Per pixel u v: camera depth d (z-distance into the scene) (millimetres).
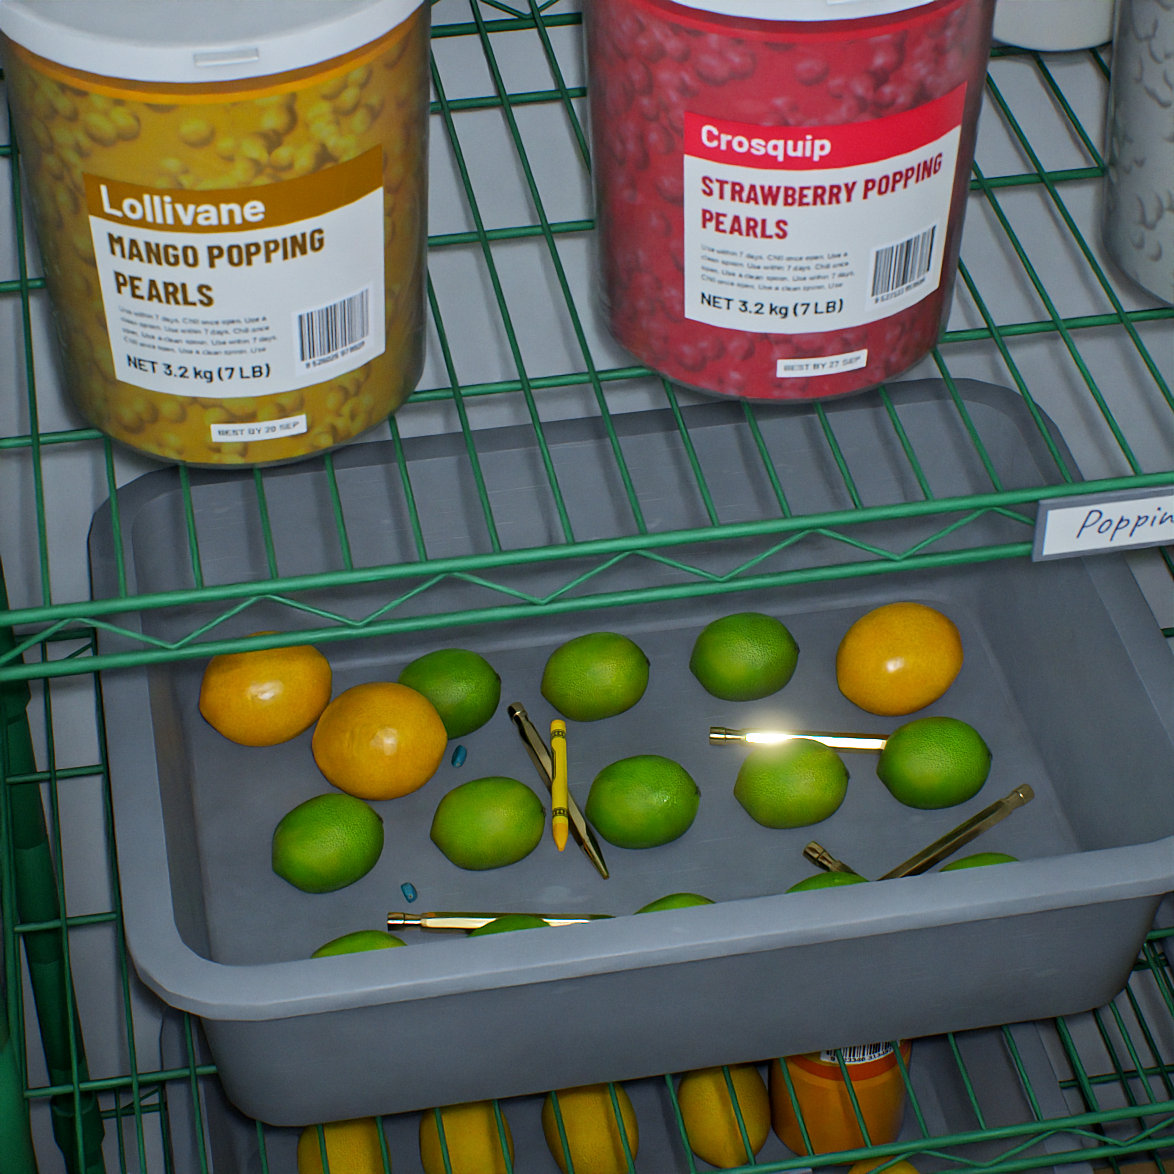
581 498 1608
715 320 1155
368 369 1145
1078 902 1339
